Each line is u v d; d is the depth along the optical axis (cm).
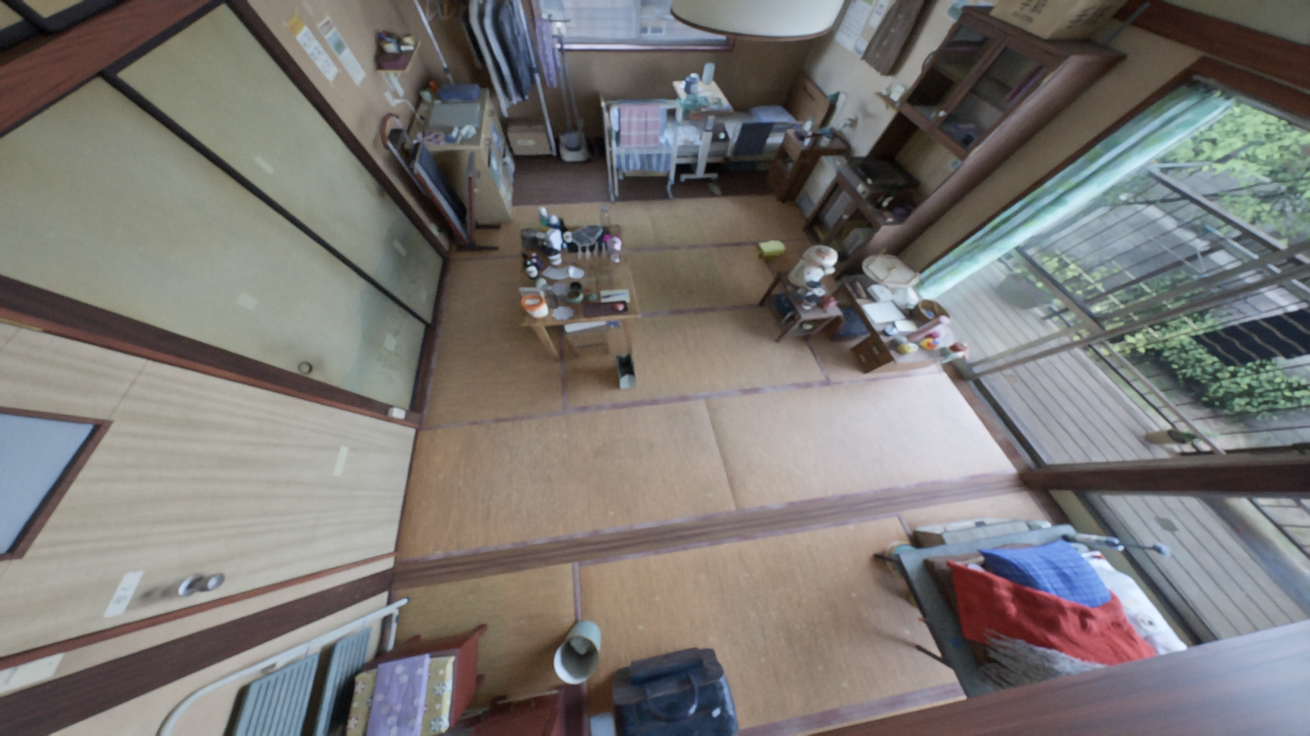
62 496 77.0
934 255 245.1
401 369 212.9
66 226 86.8
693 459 208.6
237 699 102.4
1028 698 31.7
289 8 163.4
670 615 167.4
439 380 229.4
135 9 103.1
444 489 193.4
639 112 267.7
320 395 145.6
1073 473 185.9
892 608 172.8
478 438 209.8
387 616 162.4
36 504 74.6
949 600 147.3
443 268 283.1
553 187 350.5
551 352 222.5
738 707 151.1
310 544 132.8
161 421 95.6
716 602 171.0
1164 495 164.6
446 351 241.7
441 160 254.3
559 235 194.6
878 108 271.7
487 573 173.2
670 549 182.3
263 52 147.0
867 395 237.3
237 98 132.4
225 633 101.1
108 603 81.3
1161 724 26.2
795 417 226.2
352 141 191.6
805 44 333.9
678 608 169.0
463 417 216.3
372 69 224.3
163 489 93.9
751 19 86.5
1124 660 119.4
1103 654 121.0
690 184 363.9
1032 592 130.7
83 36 91.0
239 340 123.0
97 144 94.7
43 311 77.5
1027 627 128.2
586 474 201.2
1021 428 223.4
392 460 185.7
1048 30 149.0
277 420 127.6
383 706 121.5
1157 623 141.3
